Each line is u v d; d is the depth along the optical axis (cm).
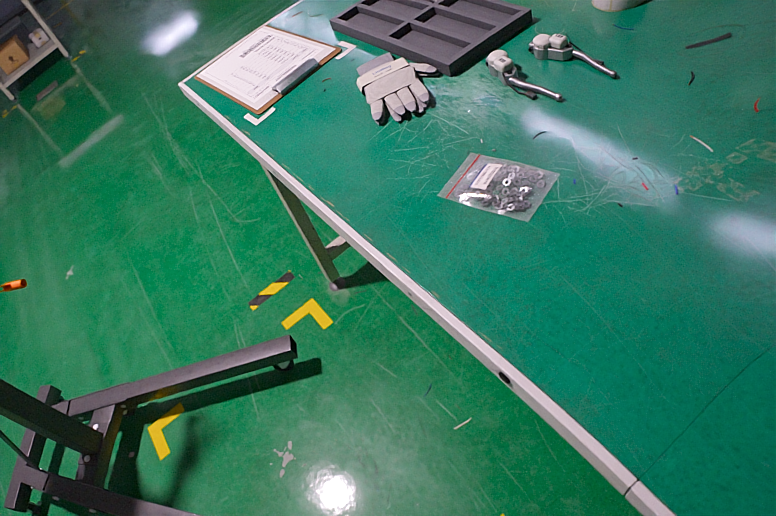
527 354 50.3
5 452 182.5
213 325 179.3
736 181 51.5
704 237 49.5
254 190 214.8
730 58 61.5
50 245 252.0
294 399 150.1
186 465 151.1
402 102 78.0
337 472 133.0
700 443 39.6
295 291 174.2
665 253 50.4
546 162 63.0
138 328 192.7
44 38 431.4
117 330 196.5
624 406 44.1
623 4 74.0
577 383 46.9
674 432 41.0
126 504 133.3
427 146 72.6
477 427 126.4
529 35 79.1
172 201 232.7
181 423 160.4
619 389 45.1
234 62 109.7
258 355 145.2
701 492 37.7
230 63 110.1
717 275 46.8
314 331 161.5
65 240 248.9
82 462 146.9
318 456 137.4
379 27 95.2
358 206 70.9
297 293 173.3
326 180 76.6
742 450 38.3
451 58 78.5
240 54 110.9
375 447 133.0
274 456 142.2
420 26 87.6
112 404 155.8
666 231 51.6
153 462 156.0
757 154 52.5
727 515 36.4
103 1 517.2
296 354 147.1
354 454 134.0
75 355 197.5
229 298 184.0
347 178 75.1
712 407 40.7
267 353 144.4
